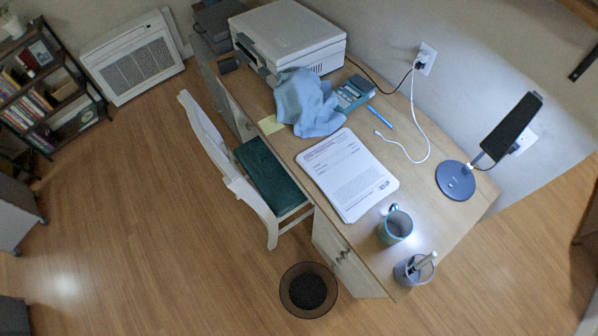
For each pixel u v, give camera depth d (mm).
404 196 784
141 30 1682
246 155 1206
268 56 861
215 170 1705
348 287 1202
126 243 1459
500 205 831
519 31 488
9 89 1190
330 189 792
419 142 882
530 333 1093
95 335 1164
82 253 1414
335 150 859
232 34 1054
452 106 827
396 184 793
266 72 931
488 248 1381
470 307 1221
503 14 500
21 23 1043
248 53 1057
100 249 1433
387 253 701
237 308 1286
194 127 723
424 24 734
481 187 788
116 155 1795
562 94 468
